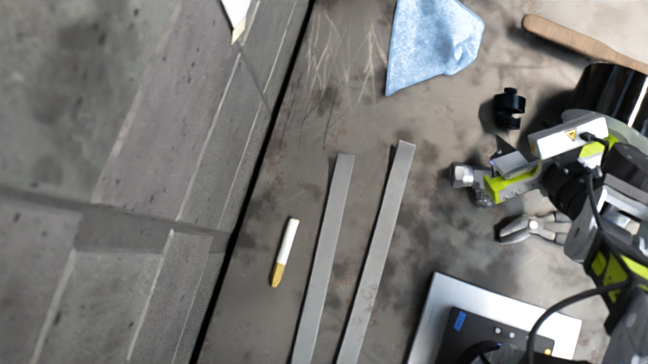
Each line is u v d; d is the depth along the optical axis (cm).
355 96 87.7
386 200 80.7
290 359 73.3
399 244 79.1
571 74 88.9
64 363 34.7
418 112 86.6
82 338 36.9
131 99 35.9
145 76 37.8
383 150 84.3
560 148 67.1
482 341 71.6
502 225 80.0
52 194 29.5
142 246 45.9
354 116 86.4
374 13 93.3
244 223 80.4
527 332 72.0
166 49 39.3
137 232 43.9
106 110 32.9
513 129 84.3
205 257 68.2
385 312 75.6
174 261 55.2
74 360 36.2
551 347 71.1
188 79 45.4
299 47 98.0
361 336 73.8
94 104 31.3
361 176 82.9
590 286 76.4
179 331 64.3
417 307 75.8
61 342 33.7
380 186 82.3
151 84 38.3
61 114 28.2
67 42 27.1
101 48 30.5
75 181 31.3
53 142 28.1
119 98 34.2
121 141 36.2
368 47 90.9
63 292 32.7
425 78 87.7
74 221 32.4
